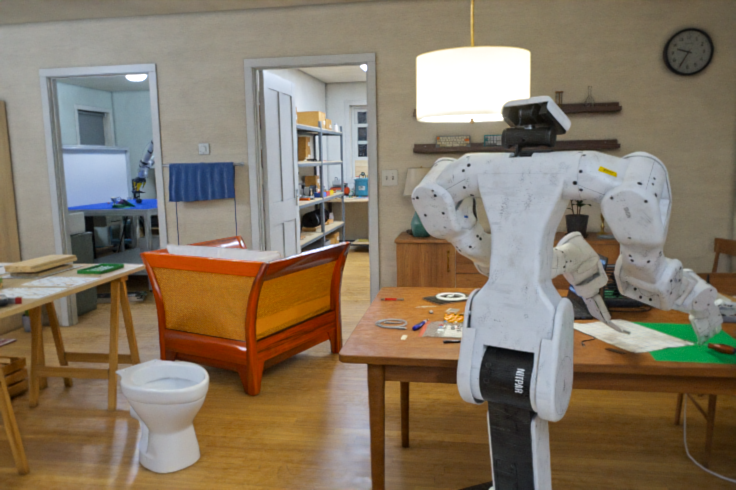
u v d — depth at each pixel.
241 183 4.649
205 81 4.581
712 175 4.097
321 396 3.461
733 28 3.951
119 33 4.638
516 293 1.302
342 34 4.365
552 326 1.262
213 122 4.616
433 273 4.051
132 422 3.164
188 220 4.763
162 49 4.600
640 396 3.373
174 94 4.635
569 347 1.316
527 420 1.318
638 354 1.804
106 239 9.266
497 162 1.331
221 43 4.519
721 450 2.746
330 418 3.165
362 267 7.535
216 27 4.508
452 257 4.015
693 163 4.106
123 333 4.821
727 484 2.464
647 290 1.400
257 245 4.685
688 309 1.640
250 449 2.843
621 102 4.125
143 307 5.674
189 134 4.661
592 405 3.265
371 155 4.442
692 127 4.075
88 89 8.812
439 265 4.037
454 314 2.261
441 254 4.024
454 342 1.947
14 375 3.531
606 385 1.798
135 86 8.811
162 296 3.772
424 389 3.536
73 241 5.322
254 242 4.686
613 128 4.157
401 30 4.294
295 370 3.897
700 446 2.787
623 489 2.443
